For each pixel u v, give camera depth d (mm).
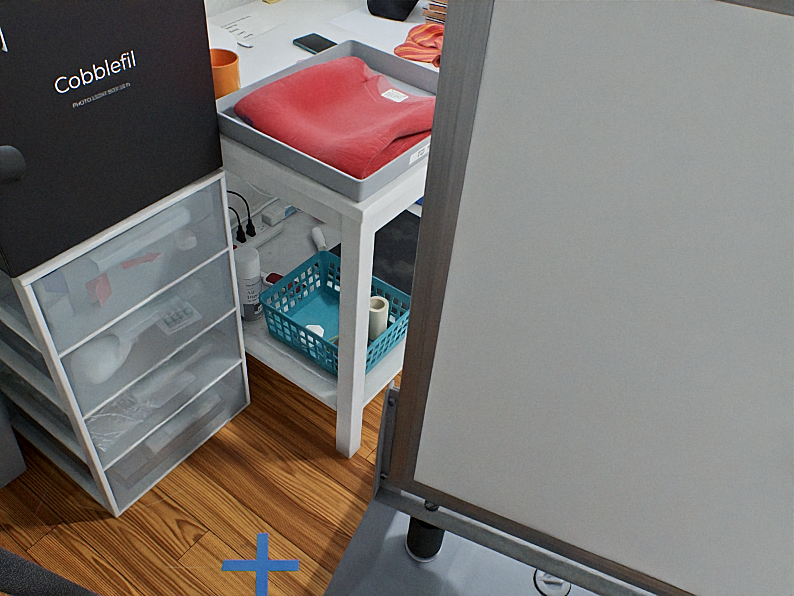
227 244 1389
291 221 2045
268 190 1298
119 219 1135
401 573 1246
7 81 879
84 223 1080
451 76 667
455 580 1254
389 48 1589
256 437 1681
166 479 1579
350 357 1411
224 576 1426
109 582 1399
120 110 1039
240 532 1499
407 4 1714
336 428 1611
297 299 1803
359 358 1426
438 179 748
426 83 1430
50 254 1054
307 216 2069
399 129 1196
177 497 1548
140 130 1087
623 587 1107
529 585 1266
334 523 1532
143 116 1080
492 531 1161
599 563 1077
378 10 1703
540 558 1135
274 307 1676
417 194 1312
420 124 1240
